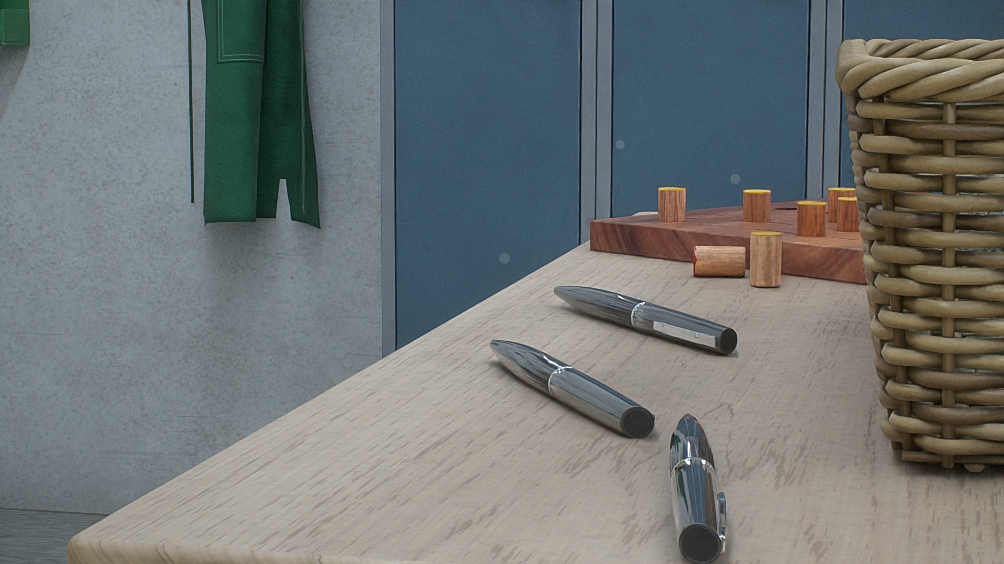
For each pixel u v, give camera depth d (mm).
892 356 534
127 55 3389
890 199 528
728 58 2660
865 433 591
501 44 2727
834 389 659
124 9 3380
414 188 2781
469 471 542
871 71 518
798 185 2660
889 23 2606
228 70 3196
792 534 477
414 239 2790
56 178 3447
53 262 3468
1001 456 534
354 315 3355
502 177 2750
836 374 686
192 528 482
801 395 649
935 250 523
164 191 3405
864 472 541
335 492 518
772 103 2654
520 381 673
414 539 472
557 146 2727
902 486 525
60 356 3488
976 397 527
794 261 938
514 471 542
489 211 2760
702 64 2668
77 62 3411
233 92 3193
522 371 664
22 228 3474
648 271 955
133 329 3450
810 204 959
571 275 940
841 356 722
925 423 534
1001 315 521
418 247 2790
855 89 530
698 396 647
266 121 3334
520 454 562
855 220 980
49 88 3429
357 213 3331
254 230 3377
